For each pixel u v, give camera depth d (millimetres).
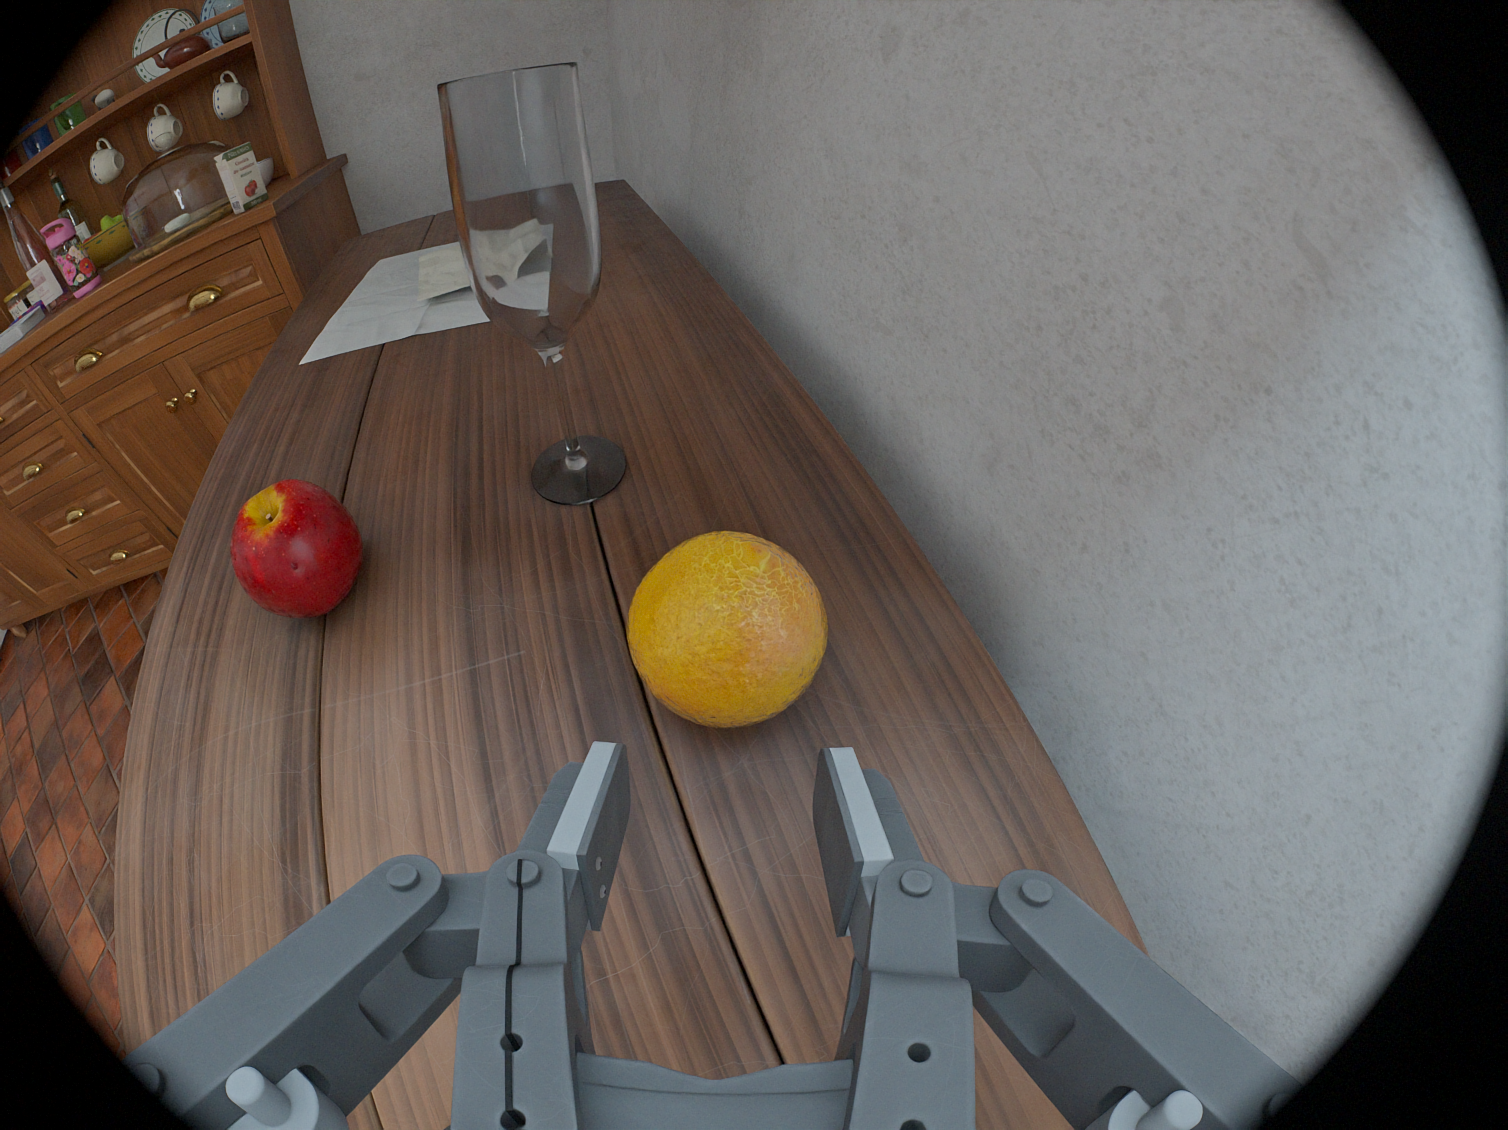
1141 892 209
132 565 915
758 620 159
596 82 1001
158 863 123
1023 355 253
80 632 879
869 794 86
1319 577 117
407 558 251
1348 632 104
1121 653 228
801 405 343
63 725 683
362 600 232
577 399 340
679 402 340
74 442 611
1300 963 94
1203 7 78
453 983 54
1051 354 234
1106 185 164
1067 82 153
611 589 249
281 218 638
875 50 255
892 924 54
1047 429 252
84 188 497
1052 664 283
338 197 897
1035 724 306
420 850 161
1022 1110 95
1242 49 76
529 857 66
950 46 201
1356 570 100
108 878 498
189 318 632
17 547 625
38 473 582
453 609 234
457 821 171
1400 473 79
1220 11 73
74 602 938
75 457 632
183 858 129
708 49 476
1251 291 120
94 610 940
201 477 882
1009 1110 96
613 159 1193
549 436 315
